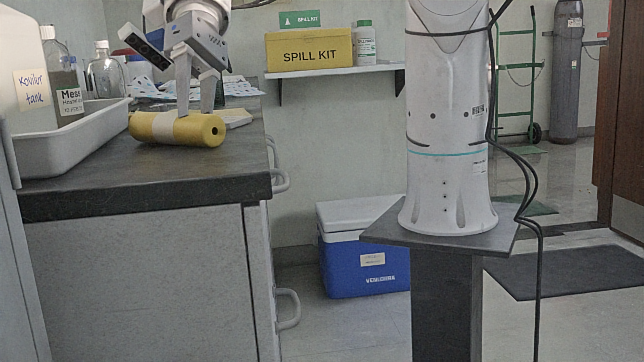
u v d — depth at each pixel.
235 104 1.170
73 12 1.794
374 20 2.309
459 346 0.861
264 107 2.340
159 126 0.688
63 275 0.523
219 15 0.780
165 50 0.722
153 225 0.522
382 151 2.456
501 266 2.362
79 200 0.506
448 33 0.727
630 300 2.007
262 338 0.569
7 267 0.400
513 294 2.104
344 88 2.364
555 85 4.666
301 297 2.209
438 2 0.718
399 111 2.420
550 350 1.730
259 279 0.552
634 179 2.472
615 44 2.577
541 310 1.980
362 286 2.167
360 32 2.067
